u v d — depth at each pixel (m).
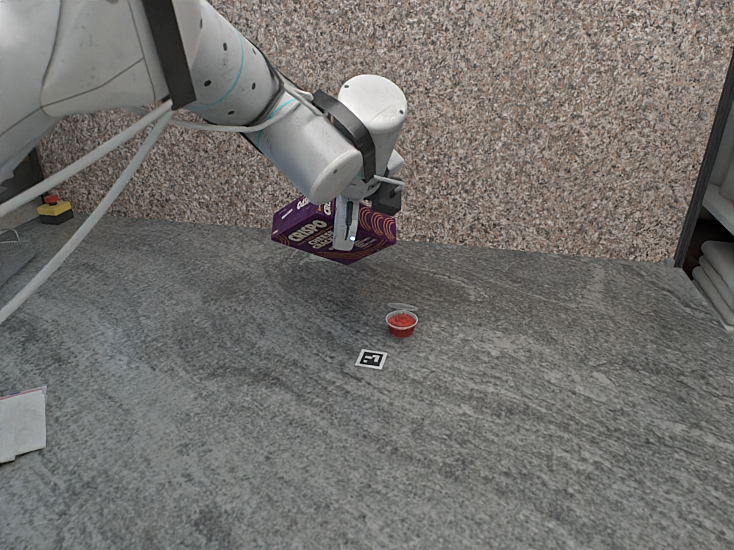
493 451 0.690
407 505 0.614
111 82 0.290
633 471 0.654
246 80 0.520
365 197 0.881
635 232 1.195
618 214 1.185
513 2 1.027
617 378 0.827
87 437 0.711
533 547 0.560
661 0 0.964
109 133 1.389
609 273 1.169
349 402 0.782
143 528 0.582
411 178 1.259
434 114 1.173
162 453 0.687
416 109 1.176
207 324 0.980
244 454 0.687
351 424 0.739
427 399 0.787
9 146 0.267
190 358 0.882
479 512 0.603
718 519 0.583
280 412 0.762
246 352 0.899
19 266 1.213
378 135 0.659
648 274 1.163
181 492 0.629
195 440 0.709
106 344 0.919
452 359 0.879
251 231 1.404
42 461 0.669
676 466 0.659
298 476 0.654
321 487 0.638
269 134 0.651
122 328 0.967
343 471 0.661
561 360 0.873
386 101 0.660
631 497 0.617
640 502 0.610
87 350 0.902
